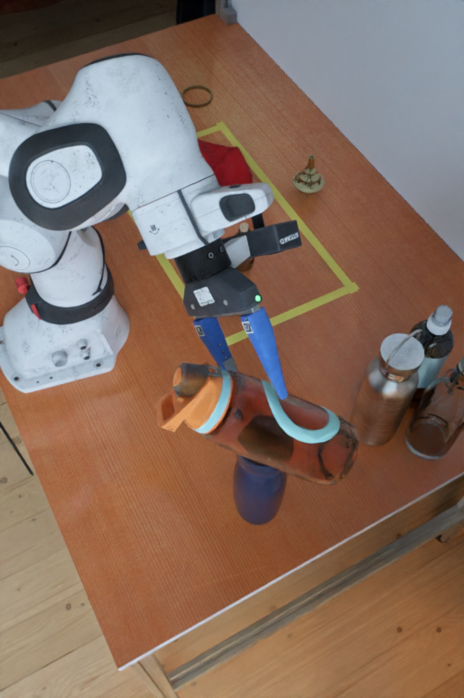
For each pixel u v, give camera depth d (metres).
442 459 1.027
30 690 1.537
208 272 0.644
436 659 1.575
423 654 1.581
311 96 1.473
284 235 0.643
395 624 1.616
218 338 0.717
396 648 1.588
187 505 0.987
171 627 0.897
